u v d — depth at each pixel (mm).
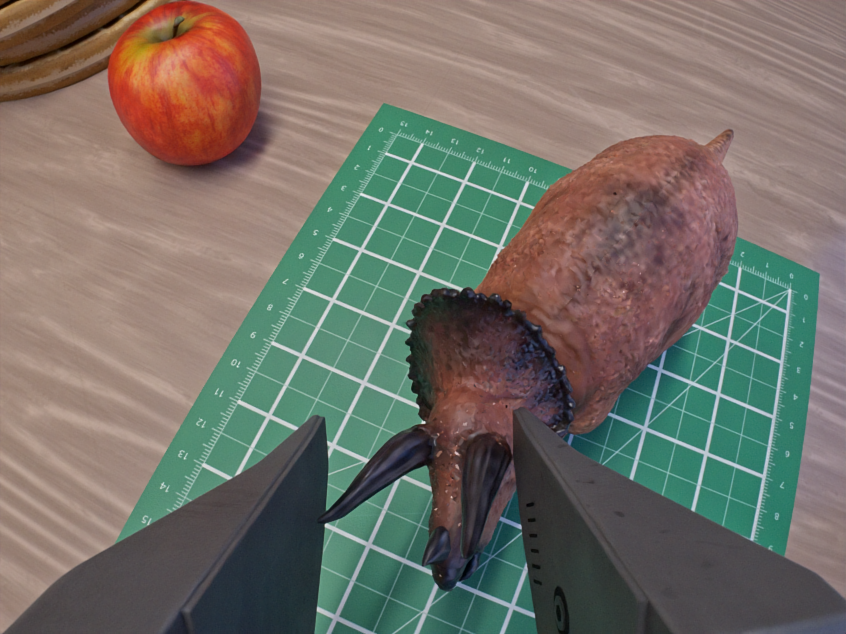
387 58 287
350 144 260
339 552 183
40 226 234
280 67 281
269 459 99
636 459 201
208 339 216
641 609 56
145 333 215
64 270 225
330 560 182
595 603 70
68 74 265
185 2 217
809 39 326
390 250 234
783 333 227
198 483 190
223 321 219
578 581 77
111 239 233
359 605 177
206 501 83
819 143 282
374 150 257
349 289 225
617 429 206
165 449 197
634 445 204
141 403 203
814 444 208
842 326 233
